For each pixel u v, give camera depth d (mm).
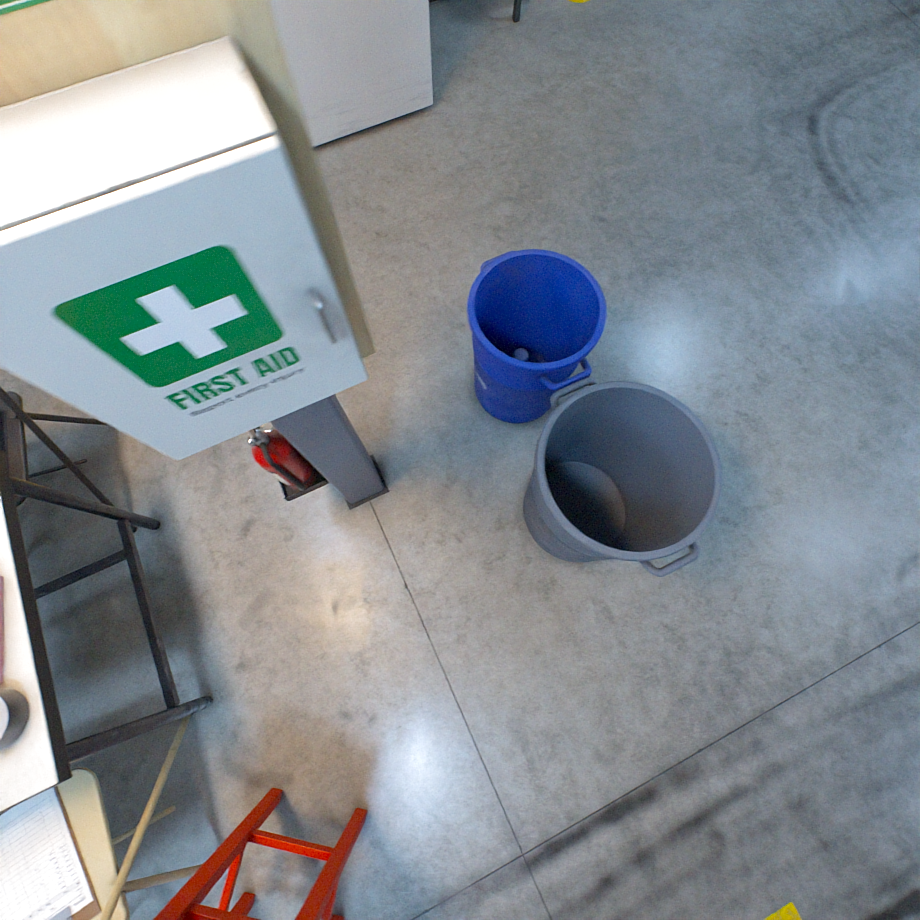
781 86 2516
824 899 1496
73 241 364
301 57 1987
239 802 1577
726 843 1540
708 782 1590
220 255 431
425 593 1770
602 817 1562
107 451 1936
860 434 1947
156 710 1658
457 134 2425
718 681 1680
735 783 1589
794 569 1791
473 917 1486
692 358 2050
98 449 1938
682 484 1425
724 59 2576
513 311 1808
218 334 517
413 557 1808
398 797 1580
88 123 374
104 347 464
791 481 1890
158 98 382
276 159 377
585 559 1584
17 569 1083
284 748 1623
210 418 649
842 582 1777
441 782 1592
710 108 2472
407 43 2120
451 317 2113
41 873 1143
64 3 346
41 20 349
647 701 1662
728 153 2383
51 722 998
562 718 1647
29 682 1008
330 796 1581
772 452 1926
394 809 1570
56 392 488
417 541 1826
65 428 1965
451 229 2253
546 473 1885
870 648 1710
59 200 352
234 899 1501
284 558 1809
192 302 463
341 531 1838
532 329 1906
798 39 2619
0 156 365
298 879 1515
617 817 1562
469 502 1870
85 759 1615
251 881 1514
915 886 1505
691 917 1484
